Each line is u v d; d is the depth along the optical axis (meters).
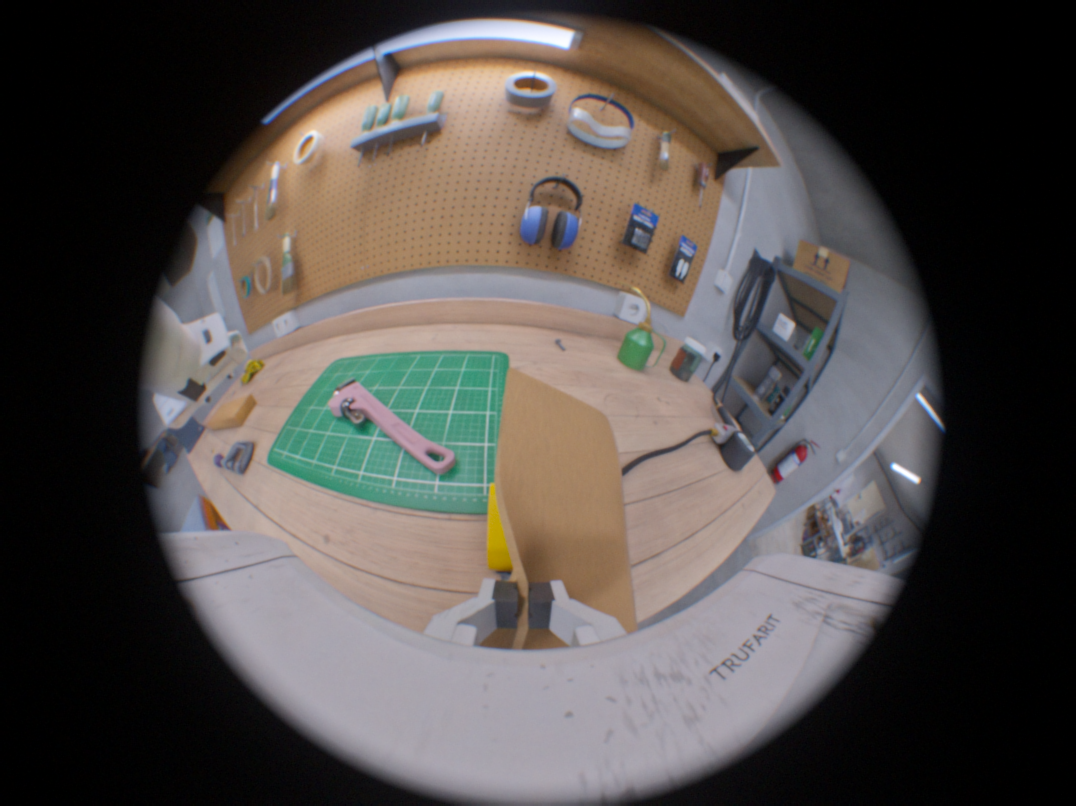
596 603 0.077
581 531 0.102
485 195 0.234
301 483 0.099
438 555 0.121
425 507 0.147
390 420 0.184
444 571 0.112
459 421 0.228
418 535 0.128
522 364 0.351
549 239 0.346
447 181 0.177
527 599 0.051
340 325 0.339
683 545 0.150
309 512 0.085
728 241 0.273
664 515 0.180
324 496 0.108
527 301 0.455
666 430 0.292
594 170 0.189
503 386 0.291
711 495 0.203
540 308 0.466
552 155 0.157
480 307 0.439
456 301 0.414
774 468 0.702
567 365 0.377
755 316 0.443
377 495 0.137
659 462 0.239
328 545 0.077
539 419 0.118
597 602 0.077
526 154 0.152
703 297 0.477
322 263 0.182
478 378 0.295
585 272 0.419
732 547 0.135
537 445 0.108
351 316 0.338
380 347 0.331
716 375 0.796
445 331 0.414
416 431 0.204
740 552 0.730
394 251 0.277
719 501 0.195
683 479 0.222
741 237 0.233
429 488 0.161
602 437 0.151
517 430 0.104
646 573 0.129
